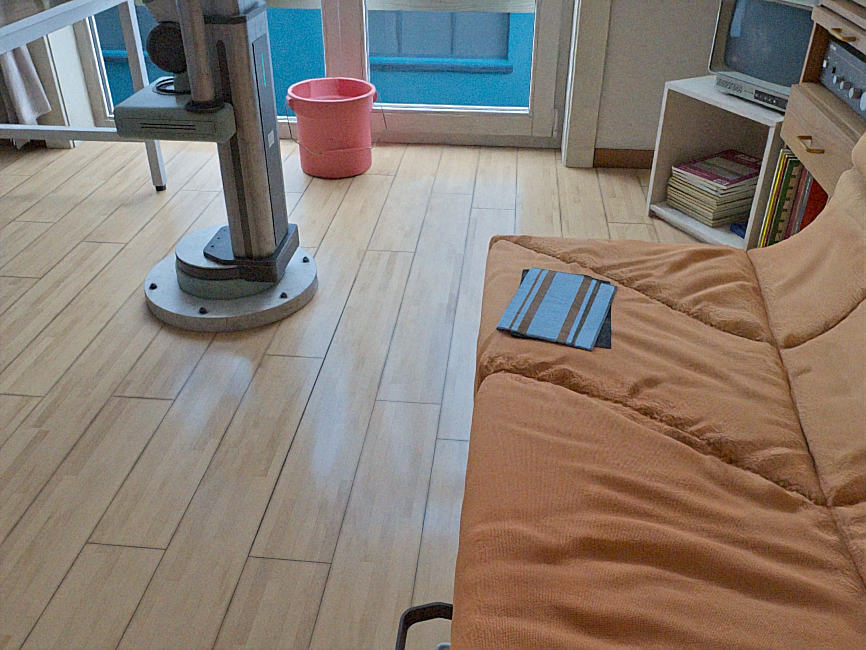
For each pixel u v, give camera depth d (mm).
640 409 1177
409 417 1766
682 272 1522
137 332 2069
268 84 1969
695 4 2749
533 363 1257
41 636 1286
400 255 2444
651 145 3027
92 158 3177
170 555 1430
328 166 2950
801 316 1392
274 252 2112
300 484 1585
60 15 2160
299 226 2625
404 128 3274
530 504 991
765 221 2206
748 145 2710
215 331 2065
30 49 3066
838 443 1109
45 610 1329
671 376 1223
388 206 2765
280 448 1678
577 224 2635
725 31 2277
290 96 2874
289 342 2027
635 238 2543
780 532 967
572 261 1579
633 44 2840
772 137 2139
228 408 1795
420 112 3235
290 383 1876
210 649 1265
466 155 3201
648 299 1447
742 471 1074
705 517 987
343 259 2422
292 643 1274
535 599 871
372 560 1419
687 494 1016
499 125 3225
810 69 2003
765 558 939
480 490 1023
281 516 1511
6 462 1642
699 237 2525
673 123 2535
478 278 2316
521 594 876
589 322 1354
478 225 2629
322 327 2089
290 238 2198
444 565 1409
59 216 2696
